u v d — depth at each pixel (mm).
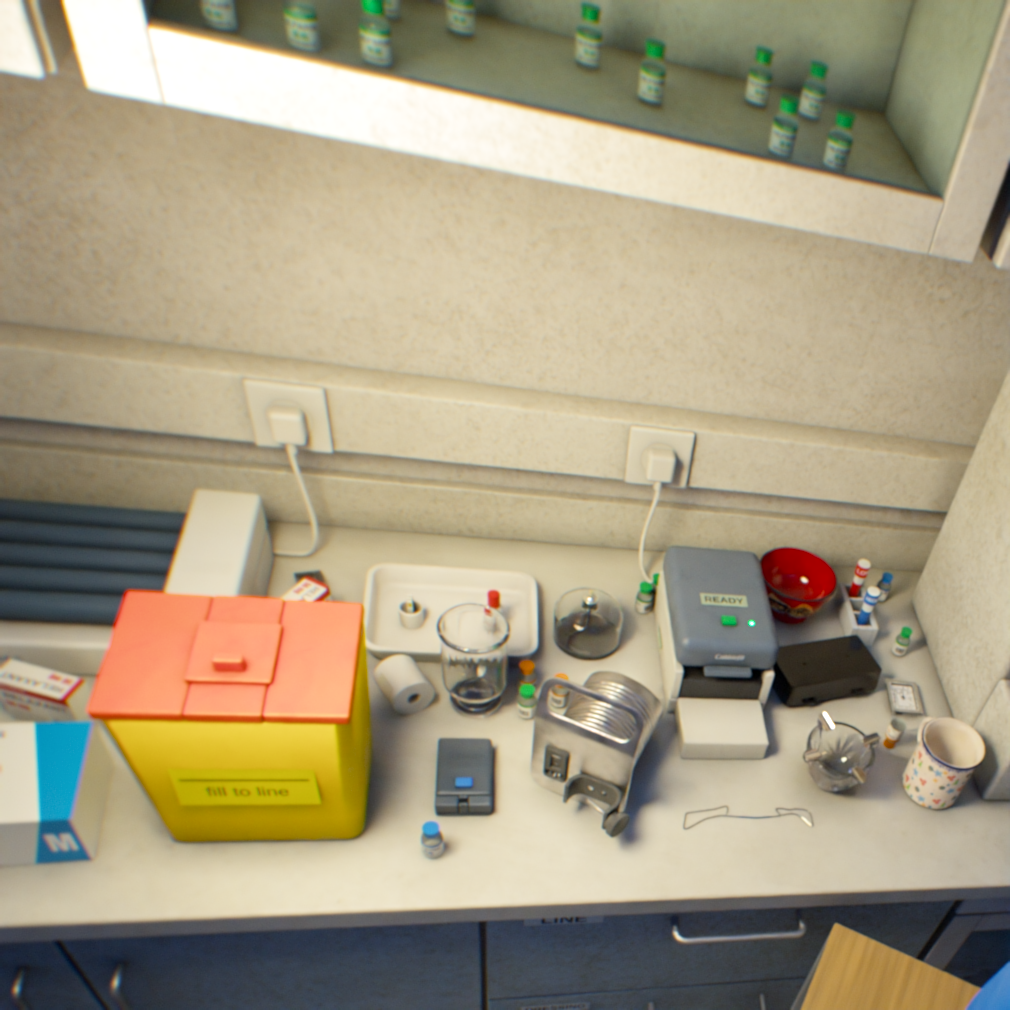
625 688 1112
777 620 1408
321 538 1271
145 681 823
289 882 966
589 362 1201
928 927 1307
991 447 1261
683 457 1269
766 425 1301
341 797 947
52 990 1005
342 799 950
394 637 1195
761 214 792
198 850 962
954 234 837
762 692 1241
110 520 1094
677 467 1279
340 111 681
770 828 1167
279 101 669
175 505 1221
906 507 1422
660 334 1191
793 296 1187
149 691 818
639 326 1178
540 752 1070
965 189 809
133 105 913
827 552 1499
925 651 1452
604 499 1350
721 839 1138
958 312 1247
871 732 1315
